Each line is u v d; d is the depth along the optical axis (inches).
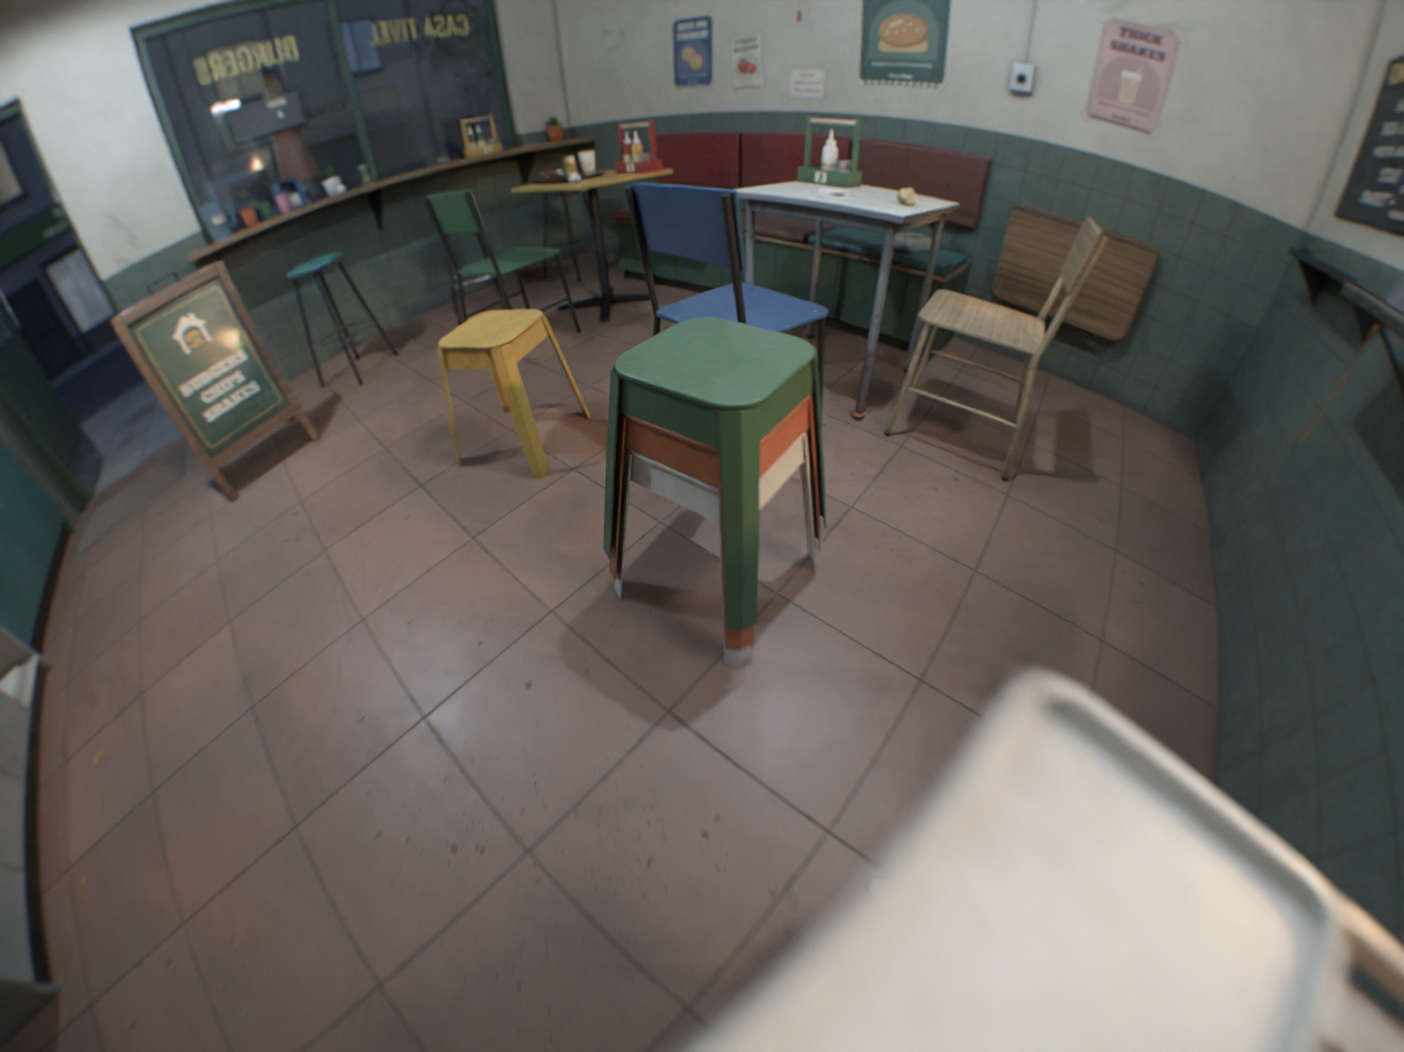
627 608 45.42
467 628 44.22
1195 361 56.56
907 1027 4.43
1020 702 7.32
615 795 33.15
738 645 37.89
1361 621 17.35
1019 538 49.05
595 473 60.04
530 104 103.36
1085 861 5.59
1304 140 26.58
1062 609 41.89
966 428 64.55
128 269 54.83
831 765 33.95
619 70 94.11
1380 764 11.58
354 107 75.02
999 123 57.47
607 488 36.82
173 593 47.87
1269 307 42.90
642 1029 21.59
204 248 60.98
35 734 29.51
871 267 75.20
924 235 79.40
